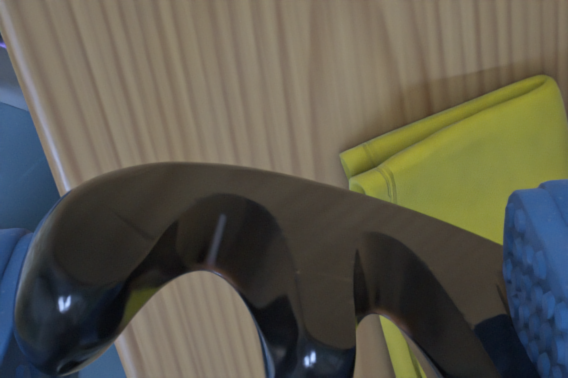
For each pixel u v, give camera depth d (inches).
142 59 9.08
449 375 3.92
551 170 10.19
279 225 4.39
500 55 9.73
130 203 3.91
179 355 11.30
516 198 4.12
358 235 4.71
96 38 8.88
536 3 9.47
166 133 9.58
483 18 9.46
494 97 9.86
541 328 3.75
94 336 3.07
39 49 8.84
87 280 3.10
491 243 5.58
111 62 9.04
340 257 4.29
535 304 3.82
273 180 5.05
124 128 9.46
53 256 3.18
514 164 10.09
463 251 5.18
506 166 10.09
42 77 9.00
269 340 3.58
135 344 11.08
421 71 9.68
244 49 9.20
